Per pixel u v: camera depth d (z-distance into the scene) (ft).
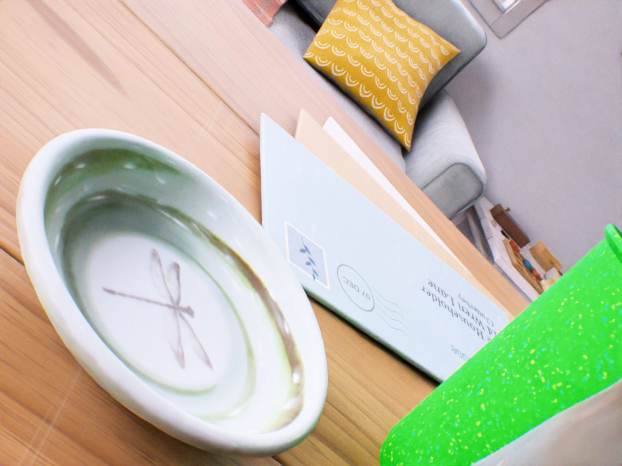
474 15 8.443
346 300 0.911
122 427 0.495
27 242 0.433
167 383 0.516
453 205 6.541
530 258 8.992
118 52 0.883
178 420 0.430
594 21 8.396
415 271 1.180
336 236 1.014
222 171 0.900
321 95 1.570
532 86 8.837
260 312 0.665
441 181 6.444
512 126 9.117
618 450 0.288
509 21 8.416
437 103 7.842
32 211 0.448
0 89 0.637
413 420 0.728
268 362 0.624
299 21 7.357
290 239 0.894
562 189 9.526
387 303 1.008
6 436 0.420
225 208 0.685
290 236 0.900
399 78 6.832
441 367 1.017
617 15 8.346
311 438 0.672
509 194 9.610
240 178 0.931
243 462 0.573
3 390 0.438
